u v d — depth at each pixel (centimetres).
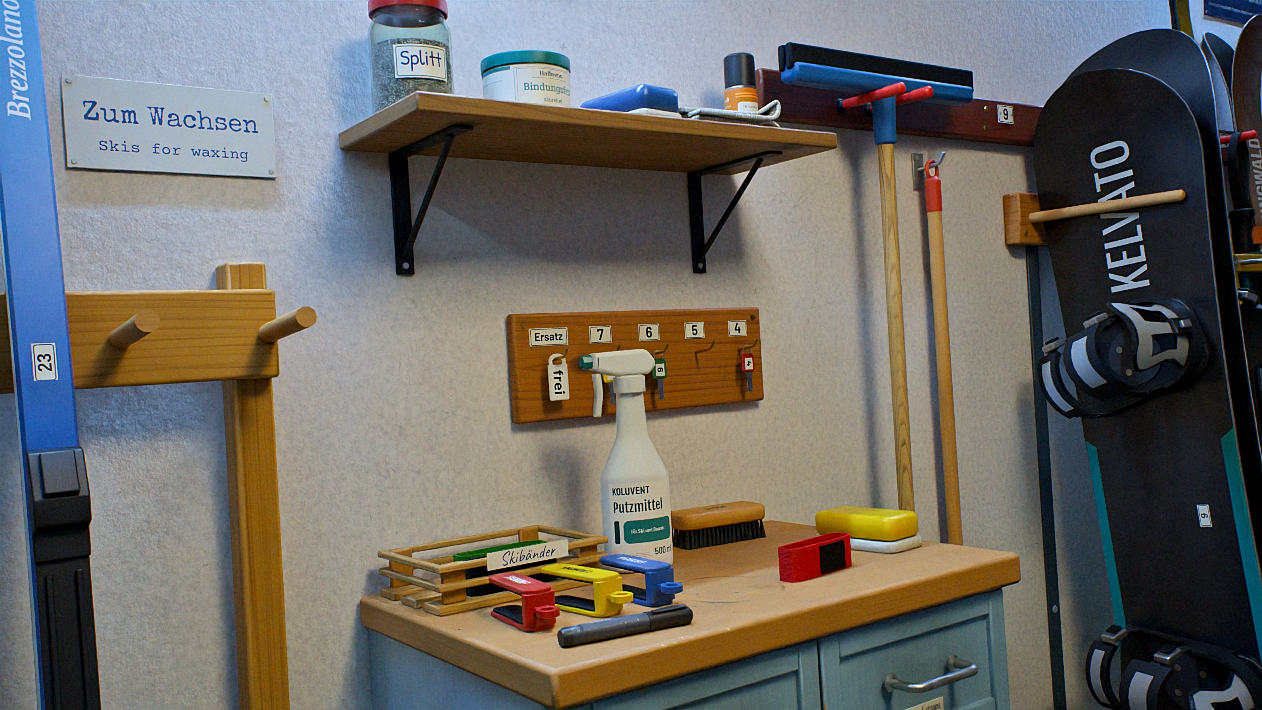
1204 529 172.2
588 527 140.8
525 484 135.6
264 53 118.6
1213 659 165.8
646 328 145.0
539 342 135.3
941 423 177.9
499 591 115.9
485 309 133.2
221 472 114.5
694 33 153.9
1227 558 169.6
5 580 103.0
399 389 126.3
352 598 122.3
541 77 121.5
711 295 154.2
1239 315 172.2
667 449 148.7
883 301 175.1
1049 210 189.9
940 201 177.4
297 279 119.8
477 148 126.2
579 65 142.4
